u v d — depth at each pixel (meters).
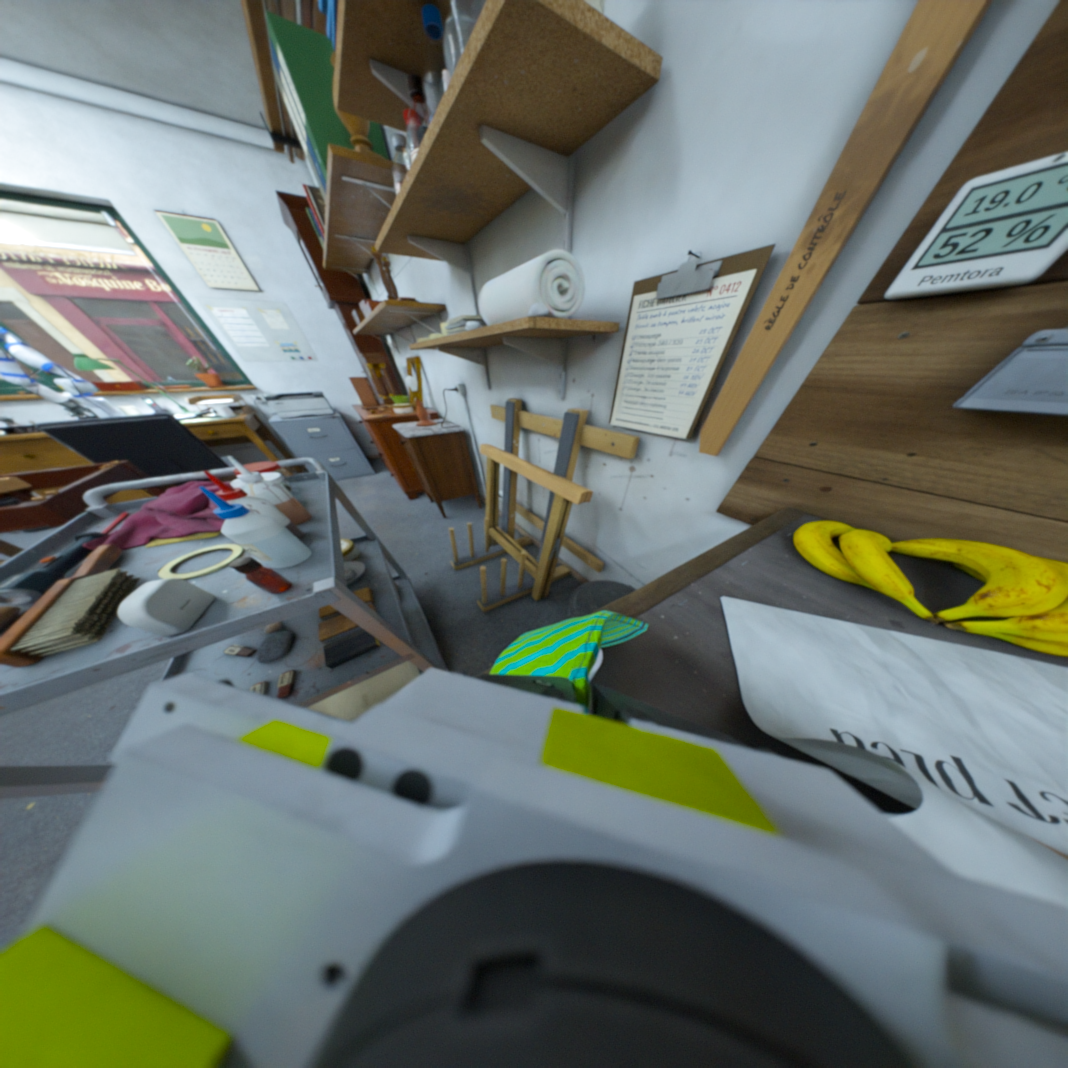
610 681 0.202
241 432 1.969
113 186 1.467
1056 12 0.184
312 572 0.427
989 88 0.216
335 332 2.255
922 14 0.214
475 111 0.384
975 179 0.217
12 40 1.115
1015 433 0.264
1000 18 0.204
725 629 0.239
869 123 0.249
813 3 0.255
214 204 1.641
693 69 0.329
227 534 0.370
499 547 1.486
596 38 0.301
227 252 1.759
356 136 0.800
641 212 0.437
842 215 0.281
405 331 1.686
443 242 0.789
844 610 0.254
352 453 2.417
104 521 0.582
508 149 0.434
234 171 1.607
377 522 1.829
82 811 0.653
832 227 0.289
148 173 1.491
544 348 0.671
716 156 0.346
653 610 0.258
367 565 0.865
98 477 1.062
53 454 1.615
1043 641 0.208
